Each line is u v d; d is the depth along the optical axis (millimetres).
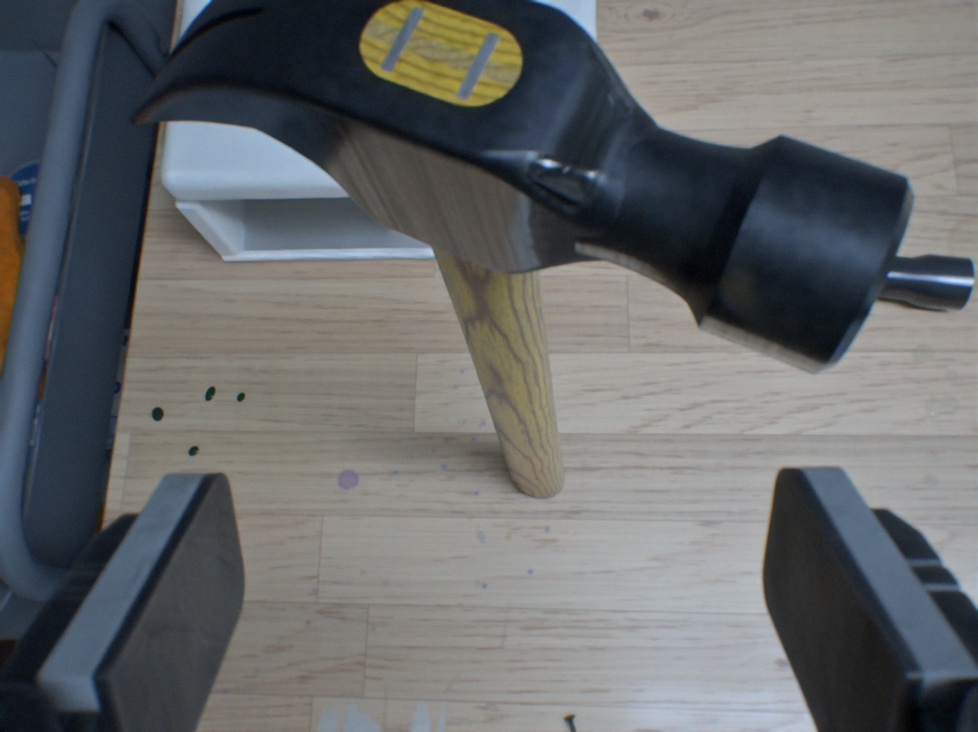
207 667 103
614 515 417
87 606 86
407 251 457
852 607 87
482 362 220
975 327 427
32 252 464
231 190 392
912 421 417
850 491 101
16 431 439
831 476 104
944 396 419
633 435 427
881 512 104
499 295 168
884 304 435
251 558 427
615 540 414
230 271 472
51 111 490
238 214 461
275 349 457
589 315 447
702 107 475
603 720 392
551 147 108
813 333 107
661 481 420
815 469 106
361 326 456
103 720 79
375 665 407
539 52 109
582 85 110
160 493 104
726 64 481
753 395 428
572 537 416
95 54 512
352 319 458
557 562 413
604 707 393
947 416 416
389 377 447
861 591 85
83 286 533
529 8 111
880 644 81
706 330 118
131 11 554
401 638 410
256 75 116
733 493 415
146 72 615
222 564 109
